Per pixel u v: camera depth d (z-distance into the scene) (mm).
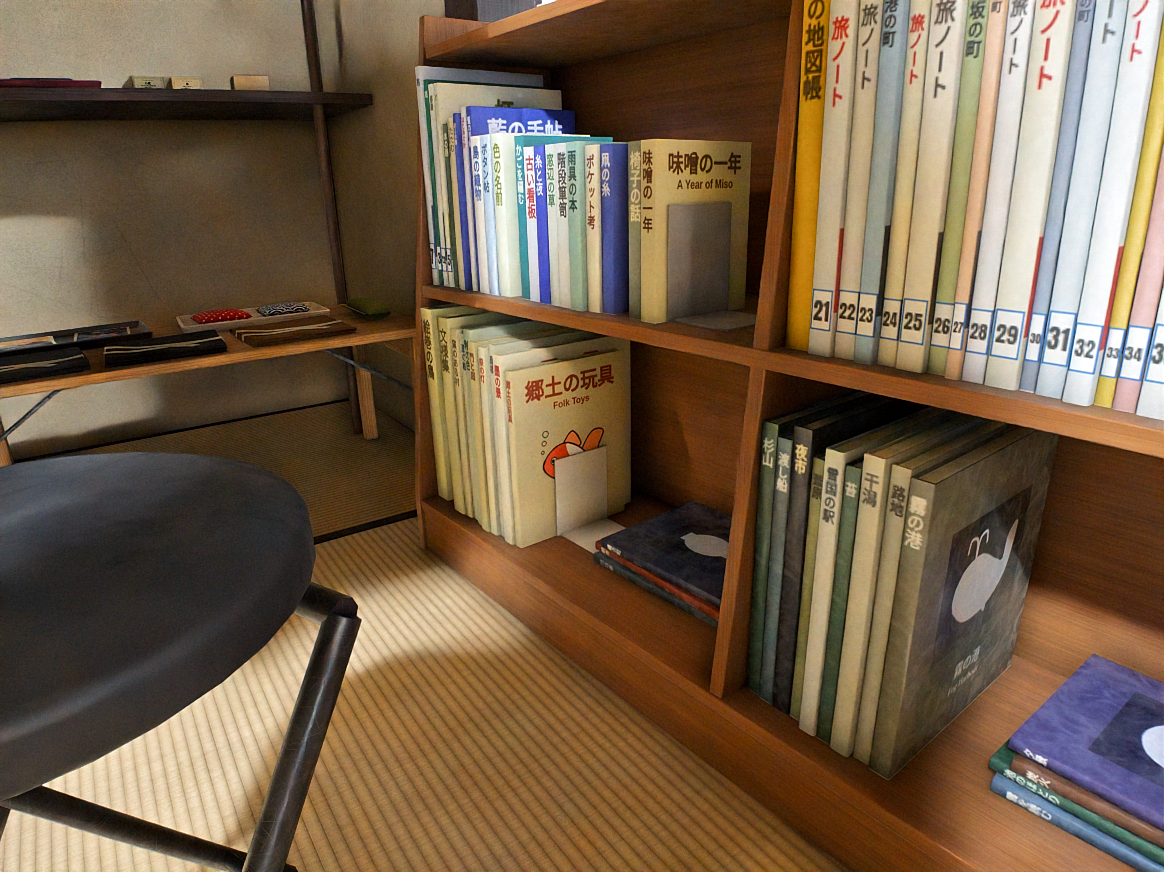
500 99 1113
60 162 1710
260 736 859
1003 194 495
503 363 1011
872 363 600
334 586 1191
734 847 699
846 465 606
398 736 857
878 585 612
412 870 682
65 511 356
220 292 1995
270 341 1334
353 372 1874
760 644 743
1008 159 487
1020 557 718
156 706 263
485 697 922
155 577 294
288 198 2033
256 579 313
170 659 267
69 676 245
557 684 943
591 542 1095
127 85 1526
